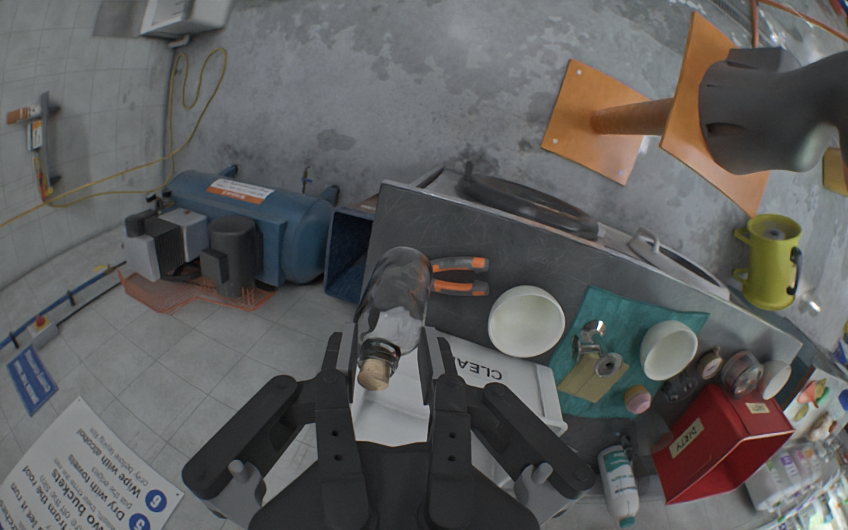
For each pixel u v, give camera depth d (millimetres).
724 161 356
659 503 597
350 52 1113
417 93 1162
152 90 1160
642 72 910
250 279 974
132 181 1297
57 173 713
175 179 1089
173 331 832
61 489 208
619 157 1098
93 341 622
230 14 1043
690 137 377
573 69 981
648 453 641
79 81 619
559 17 893
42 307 568
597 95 1007
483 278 499
